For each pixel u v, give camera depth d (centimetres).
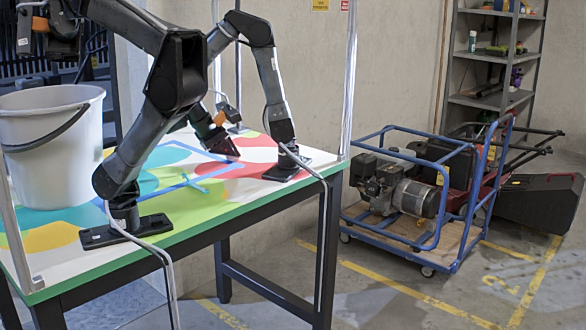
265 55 109.8
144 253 84.3
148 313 182.6
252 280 171.4
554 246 238.6
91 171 99.6
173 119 72.6
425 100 338.7
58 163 91.9
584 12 365.5
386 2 262.2
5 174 60.4
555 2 381.0
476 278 211.3
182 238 90.9
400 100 306.5
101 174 81.8
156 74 67.6
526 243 242.3
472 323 179.9
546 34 395.3
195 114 115.2
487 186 252.9
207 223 95.4
